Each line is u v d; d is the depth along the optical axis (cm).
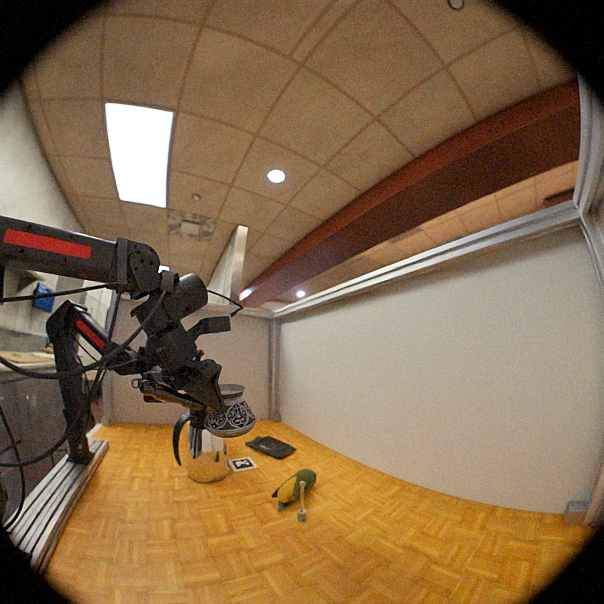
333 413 68.9
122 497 23.6
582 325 14.1
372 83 68.9
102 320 296.9
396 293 54.1
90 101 43.8
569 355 15.9
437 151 103.6
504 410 25.5
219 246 273.9
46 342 102.7
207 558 16.3
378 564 15.8
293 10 28.3
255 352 107.4
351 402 62.7
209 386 26.6
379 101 80.4
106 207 152.3
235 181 157.5
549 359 19.5
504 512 15.6
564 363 16.6
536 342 22.4
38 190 67.8
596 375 10.1
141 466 38.4
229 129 104.3
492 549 9.4
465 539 14.6
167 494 30.7
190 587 9.6
